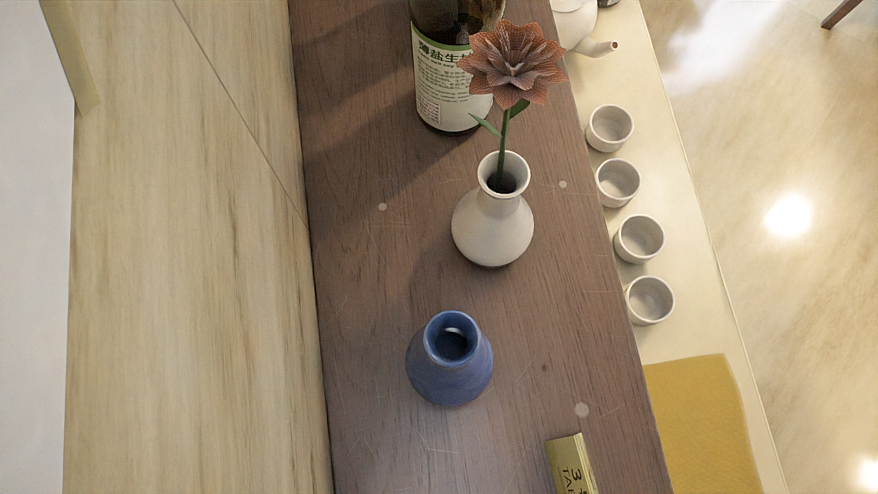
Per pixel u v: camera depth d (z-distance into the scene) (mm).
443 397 444
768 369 1825
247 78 385
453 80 475
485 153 560
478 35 330
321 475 435
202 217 261
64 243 150
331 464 480
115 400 167
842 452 1753
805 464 1743
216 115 305
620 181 1021
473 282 523
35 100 147
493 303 517
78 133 168
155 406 191
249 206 344
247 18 411
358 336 508
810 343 1849
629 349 505
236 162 330
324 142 563
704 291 973
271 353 344
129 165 198
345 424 487
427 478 475
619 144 1004
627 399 493
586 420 488
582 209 543
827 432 1769
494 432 485
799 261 1928
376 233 536
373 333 509
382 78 584
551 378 498
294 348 407
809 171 2023
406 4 610
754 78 2132
